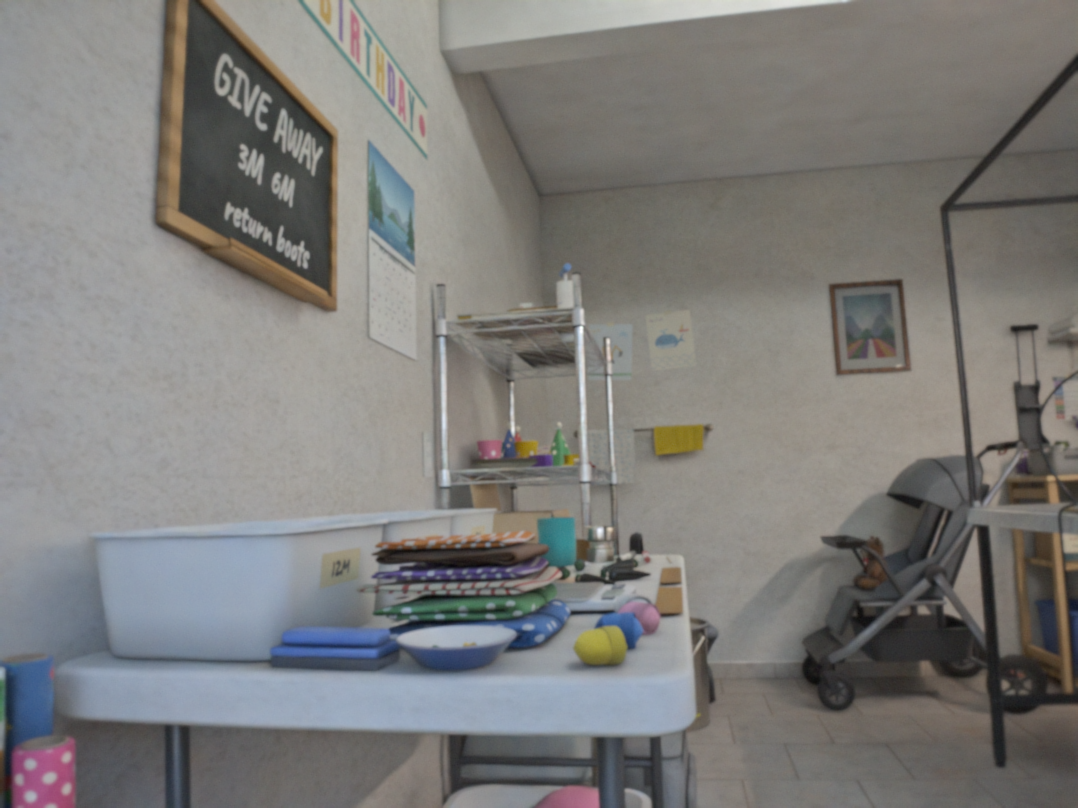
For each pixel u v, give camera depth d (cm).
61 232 79.7
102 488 83.9
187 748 78.2
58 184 79.5
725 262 379.7
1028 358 350.9
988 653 232.9
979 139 344.5
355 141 161.0
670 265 384.1
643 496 374.0
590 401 383.4
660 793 163.3
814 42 265.3
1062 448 335.5
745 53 271.6
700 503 369.1
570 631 84.4
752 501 365.1
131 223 90.8
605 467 370.7
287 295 128.7
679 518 370.0
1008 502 345.7
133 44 92.1
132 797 84.8
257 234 117.7
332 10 151.7
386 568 101.9
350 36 160.4
